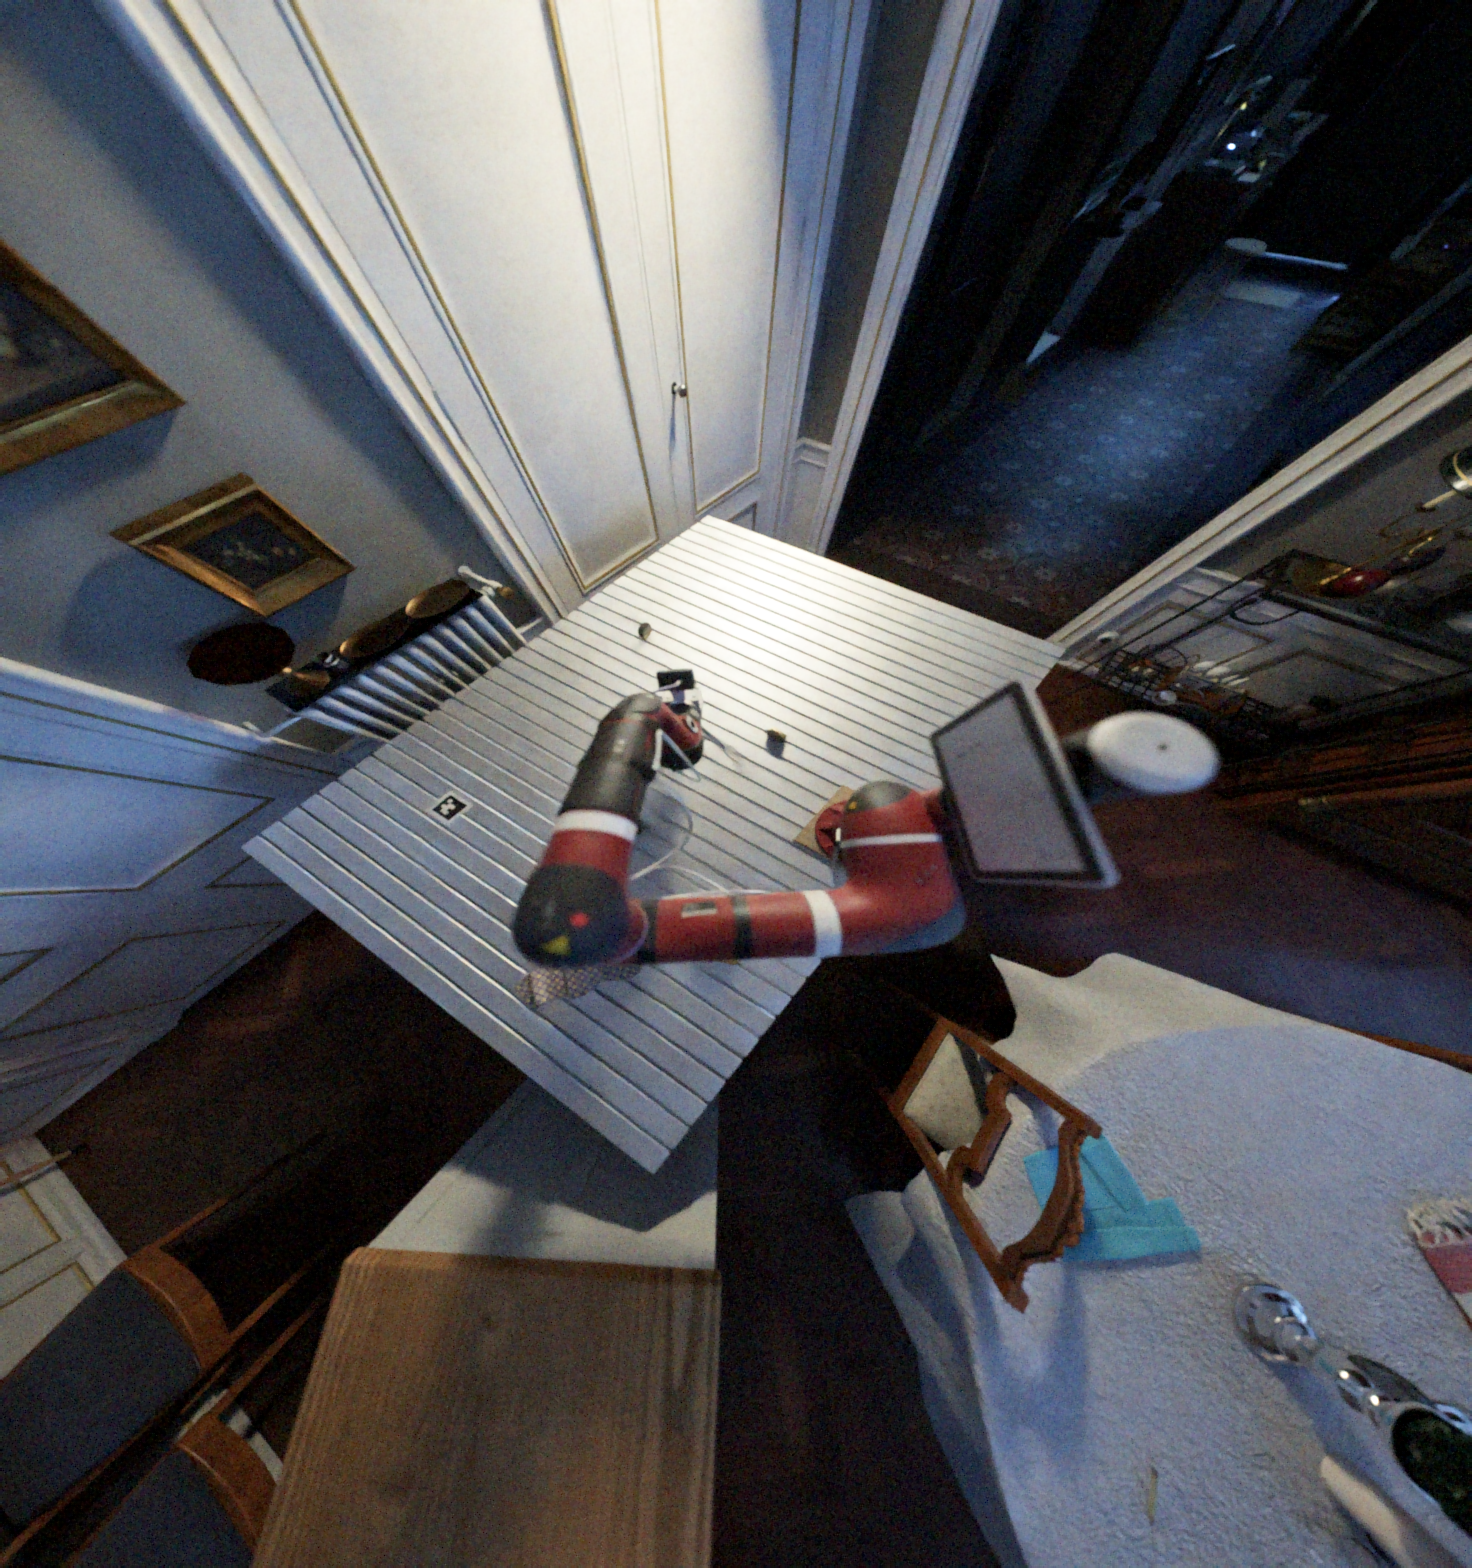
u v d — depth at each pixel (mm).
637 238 859
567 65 641
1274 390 2957
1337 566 1189
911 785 900
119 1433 813
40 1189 1282
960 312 1959
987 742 391
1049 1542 586
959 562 2338
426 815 904
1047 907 1600
